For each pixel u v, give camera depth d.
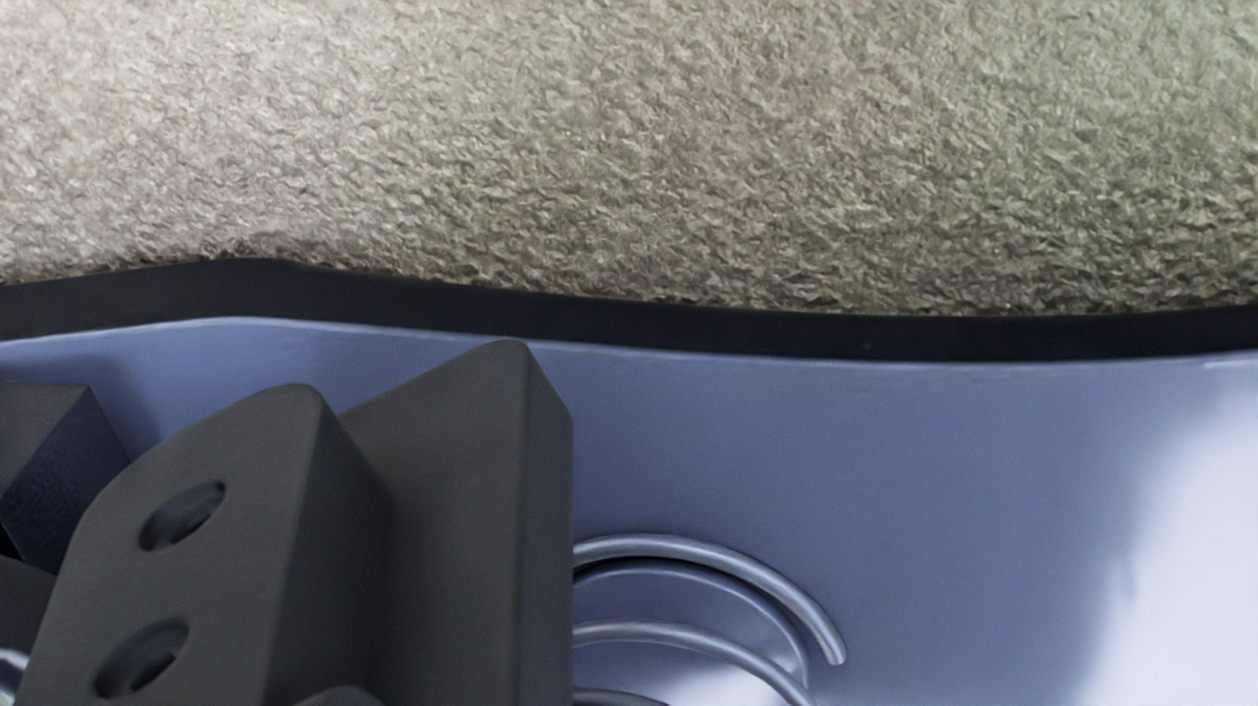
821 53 0.135
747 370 0.138
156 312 0.149
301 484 0.101
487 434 0.112
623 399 0.142
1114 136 0.133
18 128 0.155
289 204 0.153
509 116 0.144
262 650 0.090
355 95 0.146
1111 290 0.141
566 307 0.144
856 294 0.146
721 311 0.142
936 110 0.135
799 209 0.143
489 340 0.142
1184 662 0.147
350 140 0.148
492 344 0.121
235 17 0.144
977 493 0.141
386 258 0.154
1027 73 0.132
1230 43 0.127
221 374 0.149
